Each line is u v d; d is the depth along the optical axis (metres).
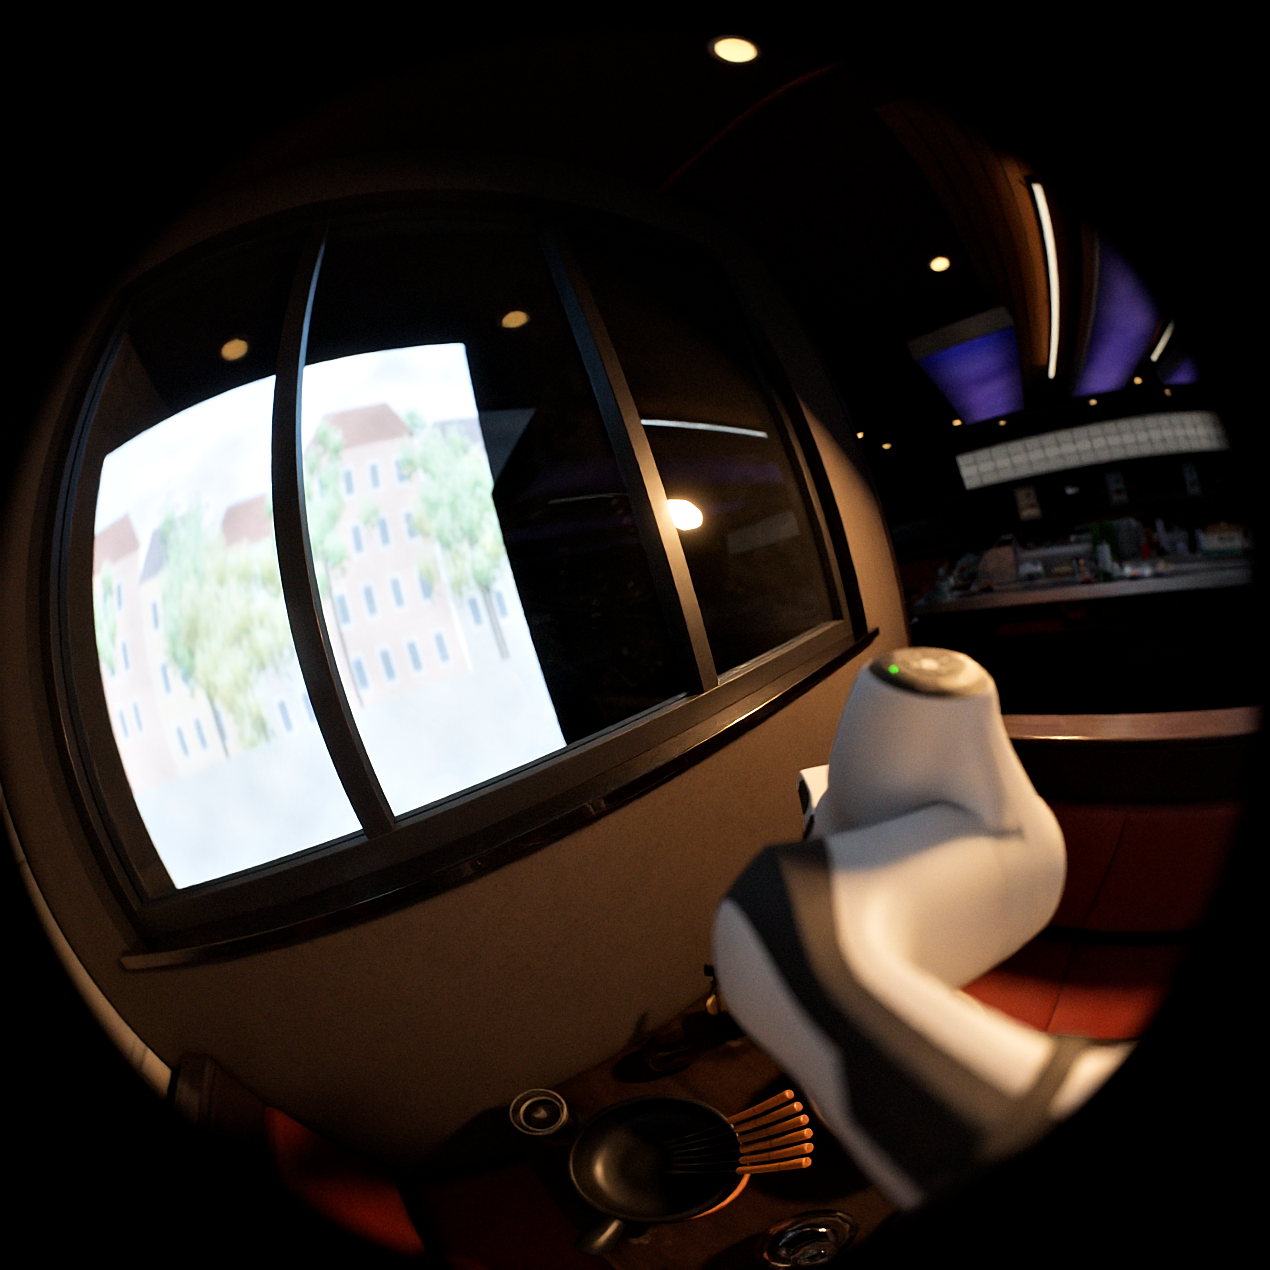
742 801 0.651
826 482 0.888
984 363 1.488
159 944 0.141
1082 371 0.998
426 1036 0.340
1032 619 1.477
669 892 0.565
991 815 0.104
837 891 0.105
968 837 0.104
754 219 0.842
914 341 1.561
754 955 0.103
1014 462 3.653
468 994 0.387
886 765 0.159
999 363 1.425
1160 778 0.195
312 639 0.375
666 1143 0.238
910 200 0.478
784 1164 0.119
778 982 0.087
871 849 0.119
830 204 0.671
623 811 0.529
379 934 0.343
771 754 0.693
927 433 4.136
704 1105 0.262
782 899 0.109
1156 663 0.694
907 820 0.131
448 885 0.399
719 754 0.624
